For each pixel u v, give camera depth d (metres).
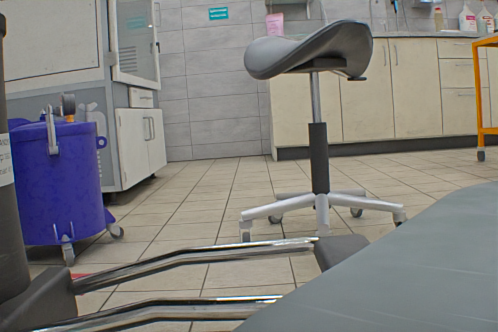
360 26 1.058
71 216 1.198
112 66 1.898
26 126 1.175
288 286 0.931
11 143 1.146
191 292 0.939
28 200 1.158
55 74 1.903
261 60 1.175
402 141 3.242
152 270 0.419
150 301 0.301
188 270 1.081
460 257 0.192
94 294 0.948
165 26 3.688
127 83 2.108
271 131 3.450
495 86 3.079
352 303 0.160
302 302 0.166
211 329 0.760
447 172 2.166
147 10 2.750
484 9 3.432
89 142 1.259
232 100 3.756
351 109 3.145
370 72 3.105
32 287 0.380
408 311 0.147
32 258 1.236
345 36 1.057
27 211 1.163
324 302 0.164
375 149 3.256
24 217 1.169
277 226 1.436
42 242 1.172
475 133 3.154
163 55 3.722
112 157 1.942
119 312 0.301
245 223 1.216
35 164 1.145
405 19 3.542
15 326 0.316
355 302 0.161
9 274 0.353
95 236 1.467
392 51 3.078
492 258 0.183
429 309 0.146
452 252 0.200
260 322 0.153
